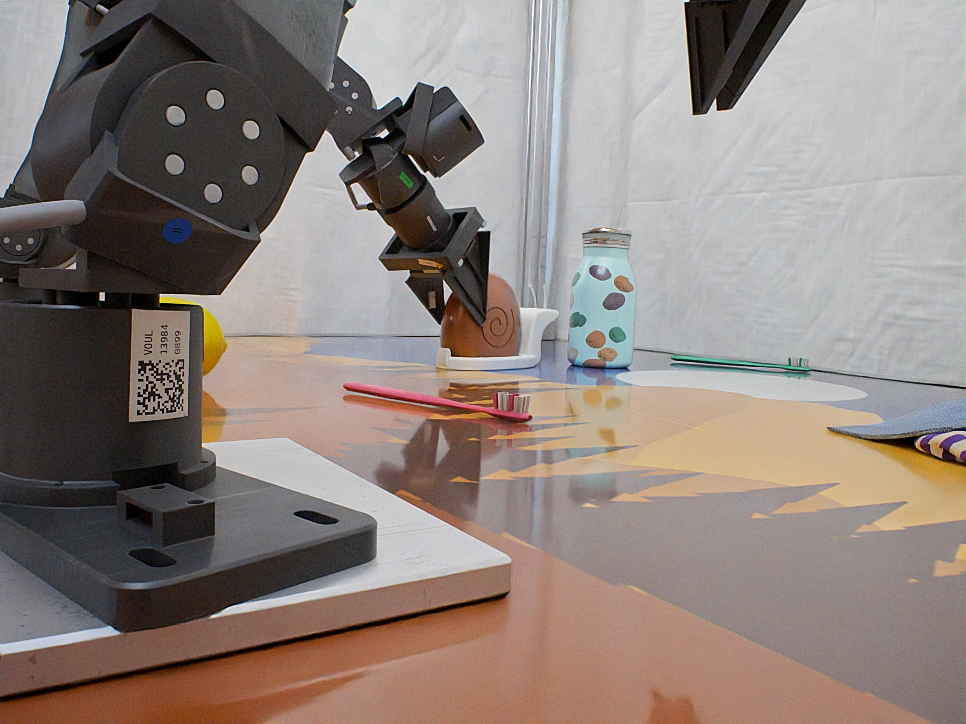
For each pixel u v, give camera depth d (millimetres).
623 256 938
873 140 970
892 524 306
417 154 735
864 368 982
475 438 456
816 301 1055
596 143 1415
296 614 183
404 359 947
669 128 1265
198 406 244
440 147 739
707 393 726
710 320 1189
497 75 1474
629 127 1317
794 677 176
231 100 224
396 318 1393
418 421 506
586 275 932
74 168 218
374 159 729
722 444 468
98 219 189
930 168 908
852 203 999
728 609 215
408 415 528
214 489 237
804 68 1066
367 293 1360
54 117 232
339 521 211
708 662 183
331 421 492
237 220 229
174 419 230
